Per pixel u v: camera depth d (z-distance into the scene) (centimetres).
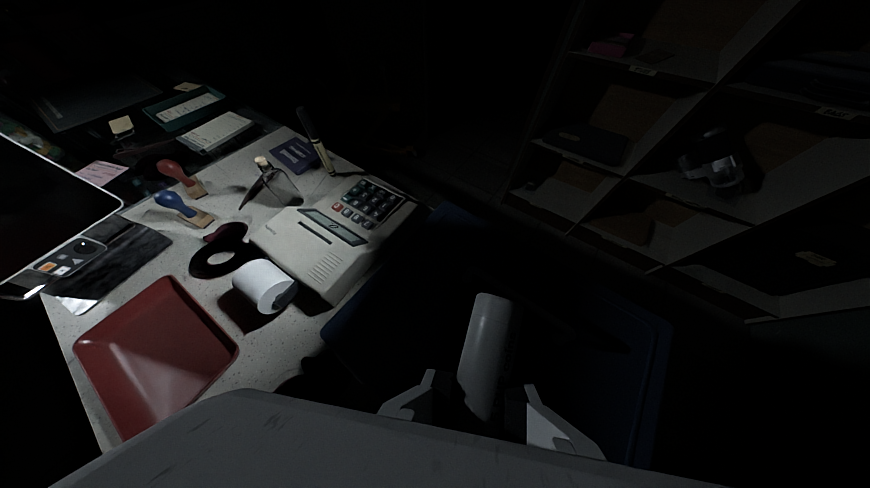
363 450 5.6
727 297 113.9
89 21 74.4
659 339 21.3
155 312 31.1
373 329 22.1
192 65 176.8
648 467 16.6
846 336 85.0
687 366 105.9
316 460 5.3
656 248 124.3
